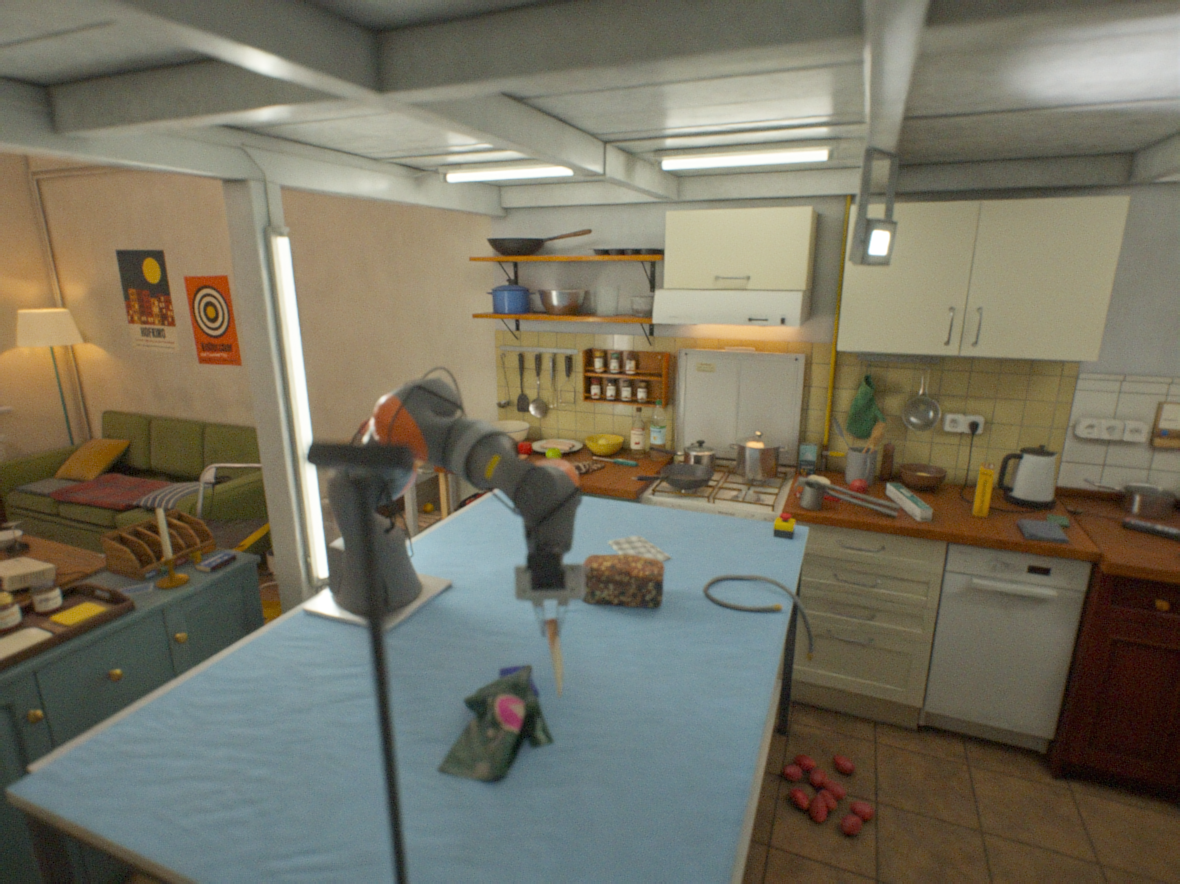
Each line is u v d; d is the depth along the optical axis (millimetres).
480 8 1044
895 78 1065
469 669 1585
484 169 2561
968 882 2018
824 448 3024
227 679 1547
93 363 4983
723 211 2678
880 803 2318
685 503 2779
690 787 1225
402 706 1451
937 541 2413
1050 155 2397
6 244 4637
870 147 1674
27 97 1450
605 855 1083
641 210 3123
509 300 3259
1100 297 2274
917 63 1315
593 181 3124
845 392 2965
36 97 1466
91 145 1577
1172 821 2240
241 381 4426
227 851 1091
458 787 1225
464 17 1082
